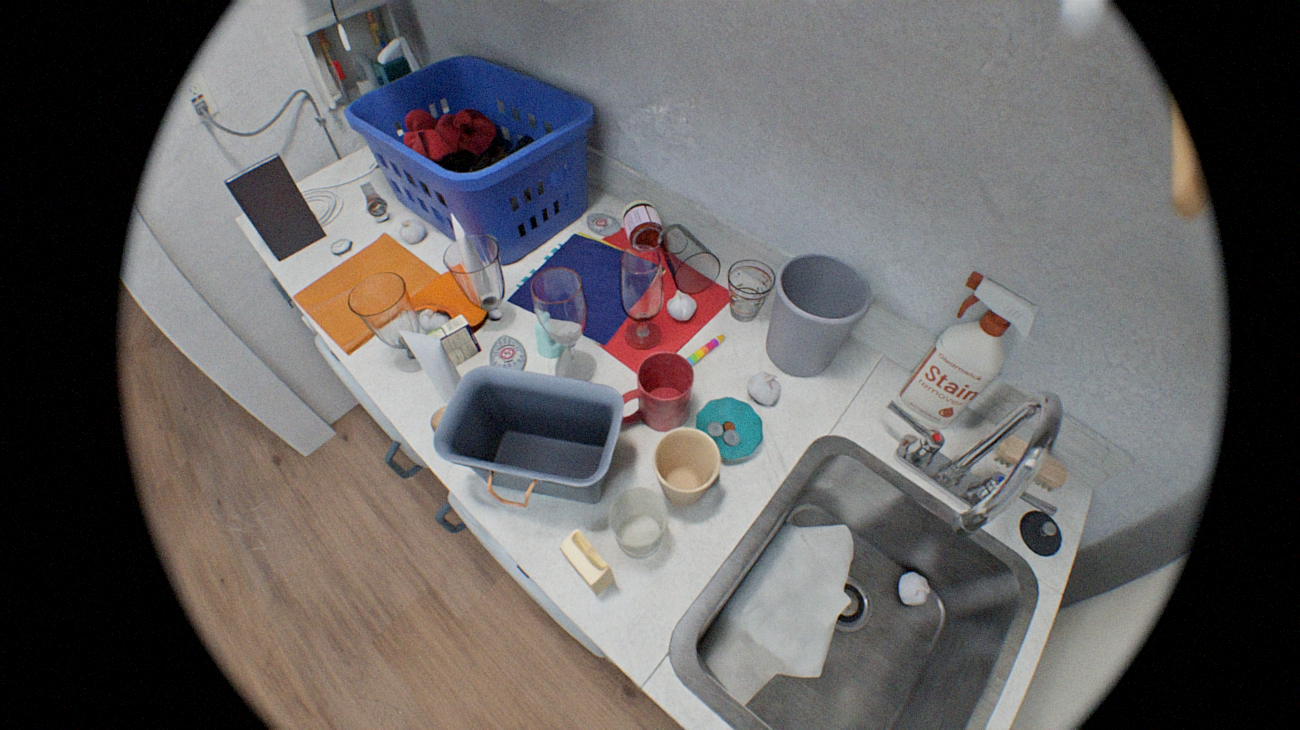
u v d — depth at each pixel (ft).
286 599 4.293
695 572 1.978
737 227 2.847
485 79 3.307
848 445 2.337
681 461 2.176
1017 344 2.129
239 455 5.172
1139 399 1.844
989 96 1.610
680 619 1.865
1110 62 1.272
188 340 3.556
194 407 5.505
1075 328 1.891
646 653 1.789
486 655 4.168
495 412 2.179
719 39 2.191
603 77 2.840
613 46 2.634
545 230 3.068
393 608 4.351
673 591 1.931
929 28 1.602
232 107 3.112
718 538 2.064
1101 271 1.688
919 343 2.463
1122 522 2.237
